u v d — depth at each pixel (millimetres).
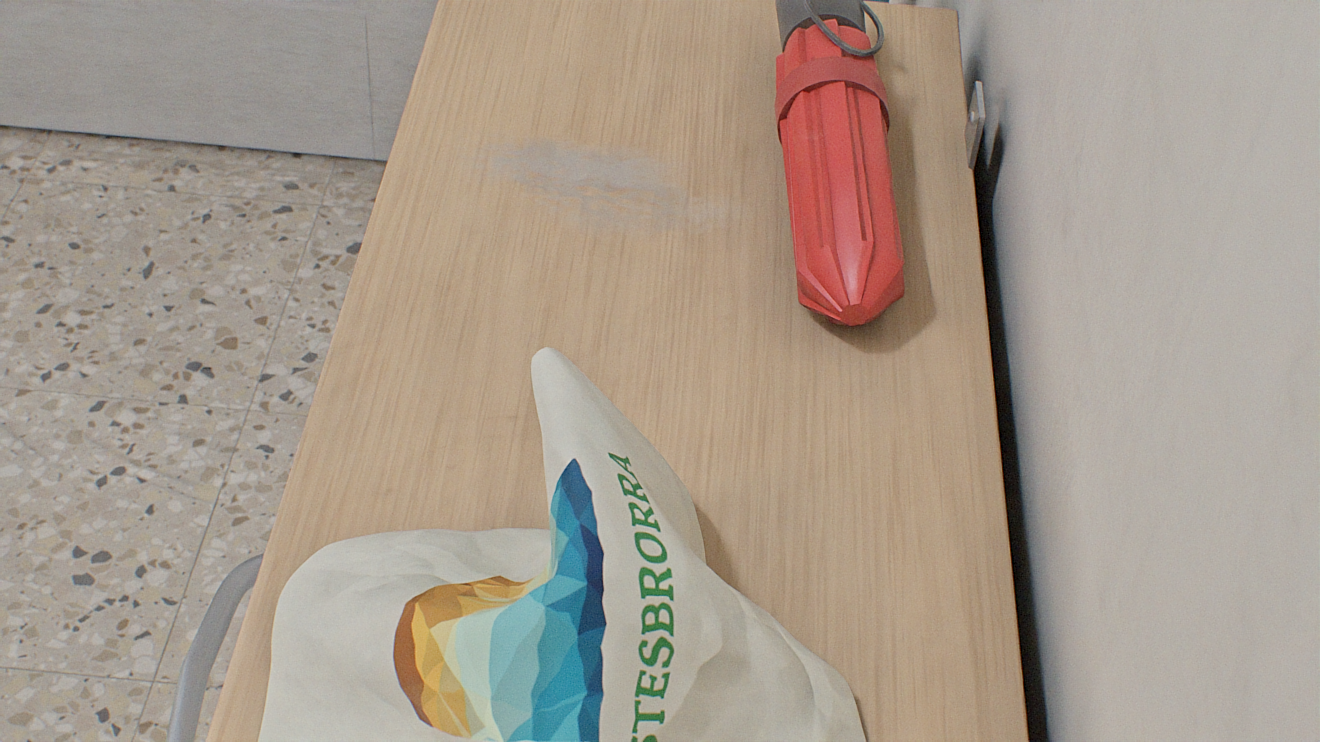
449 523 654
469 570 599
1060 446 660
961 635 632
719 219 799
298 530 646
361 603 574
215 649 706
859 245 719
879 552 658
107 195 2369
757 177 824
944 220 810
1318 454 396
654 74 881
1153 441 533
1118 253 599
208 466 2021
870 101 798
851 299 717
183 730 674
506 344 728
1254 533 434
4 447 2021
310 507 655
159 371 2129
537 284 757
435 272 758
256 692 593
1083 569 606
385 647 559
